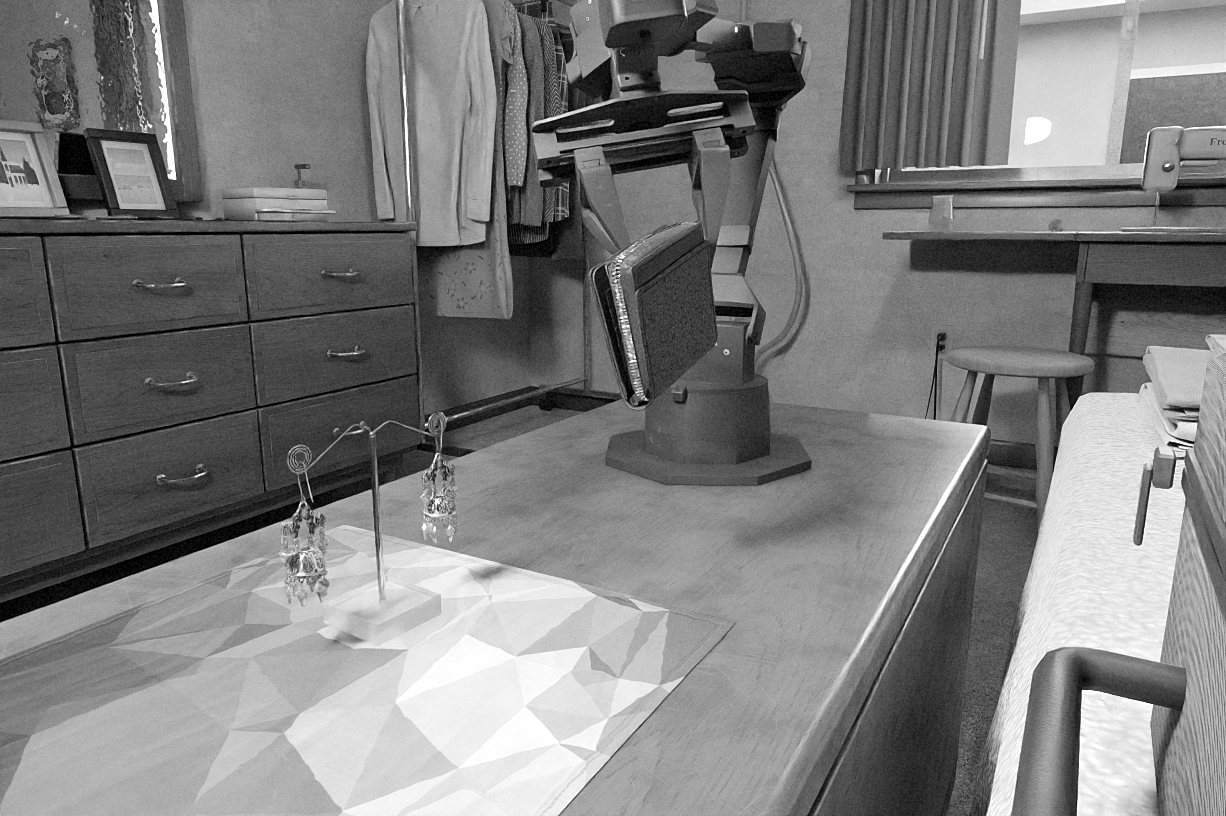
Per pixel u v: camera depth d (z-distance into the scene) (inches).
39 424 60.08
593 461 33.37
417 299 99.61
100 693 16.73
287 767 14.45
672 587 21.74
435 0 94.06
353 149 105.77
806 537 25.24
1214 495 9.63
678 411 31.58
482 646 18.61
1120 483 25.34
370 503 28.29
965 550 34.83
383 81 99.97
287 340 77.93
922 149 104.42
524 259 139.93
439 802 13.57
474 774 14.27
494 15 94.73
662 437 32.35
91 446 63.53
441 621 19.79
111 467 64.93
